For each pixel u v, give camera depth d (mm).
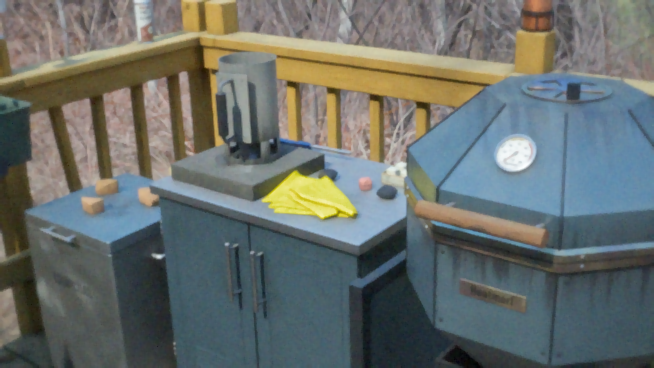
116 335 2324
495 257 1362
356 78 2738
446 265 1429
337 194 2015
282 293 2024
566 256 1283
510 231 1244
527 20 2358
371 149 2837
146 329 2386
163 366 2473
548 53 2383
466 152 1403
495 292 1380
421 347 2181
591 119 1352
